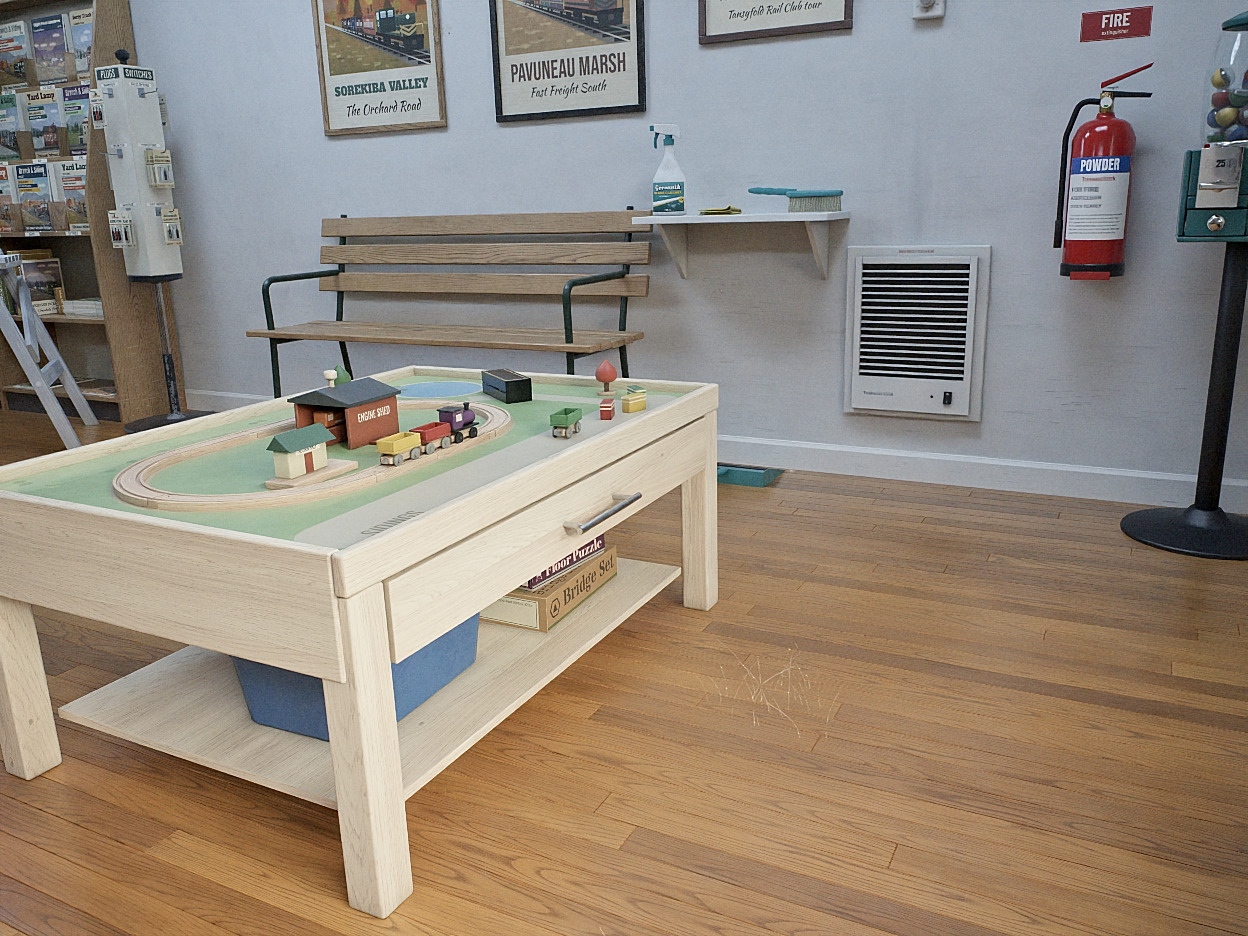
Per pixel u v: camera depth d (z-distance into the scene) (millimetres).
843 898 1233
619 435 1653
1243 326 2512
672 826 1385
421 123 3500
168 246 3932
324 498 1386
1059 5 2530
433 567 1236
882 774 1493
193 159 4082
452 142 3478
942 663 1836
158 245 3892
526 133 3333
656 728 1643
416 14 3414
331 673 1144
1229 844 1310
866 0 2739
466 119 3429
